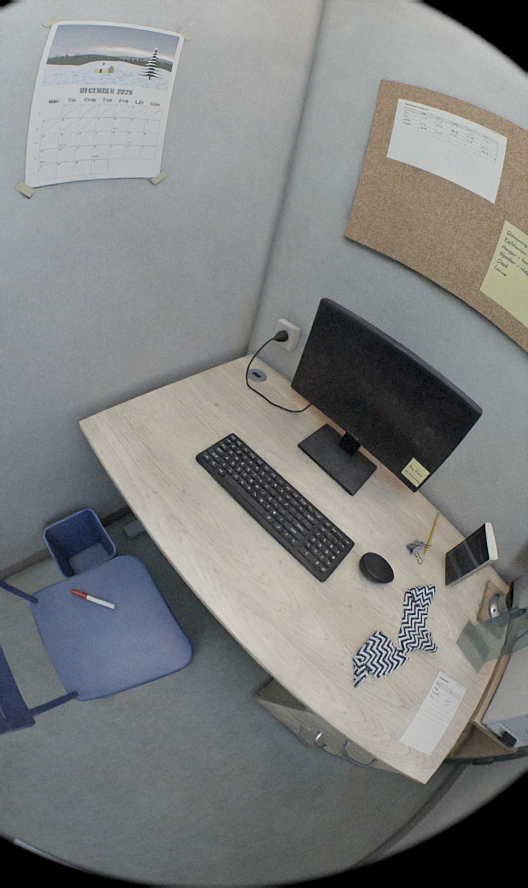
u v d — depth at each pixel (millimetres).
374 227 605
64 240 501
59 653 581
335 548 637
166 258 701
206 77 358
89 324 683
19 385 642
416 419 613
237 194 679
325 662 457
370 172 523
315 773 563
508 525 557
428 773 176
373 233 616
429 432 594
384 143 441
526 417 466
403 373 602
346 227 665
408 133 375
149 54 252
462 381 601
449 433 551
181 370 1024
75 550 1184
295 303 937
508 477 543
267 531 667
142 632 684
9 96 188
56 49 146
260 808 425
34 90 208
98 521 1050
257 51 320
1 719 216
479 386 563
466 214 397
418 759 226
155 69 293
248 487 725
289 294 939
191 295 839
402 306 664
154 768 571
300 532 658
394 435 677
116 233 568
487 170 283
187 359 1009
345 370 727
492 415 552
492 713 237
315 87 451
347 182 599
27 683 722
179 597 1162
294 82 441
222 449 800
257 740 715
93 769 503
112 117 352
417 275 592
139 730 701
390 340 601
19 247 443
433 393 556
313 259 811
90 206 484
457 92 184
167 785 510
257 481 740
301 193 722
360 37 211
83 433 814
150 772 552
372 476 829
